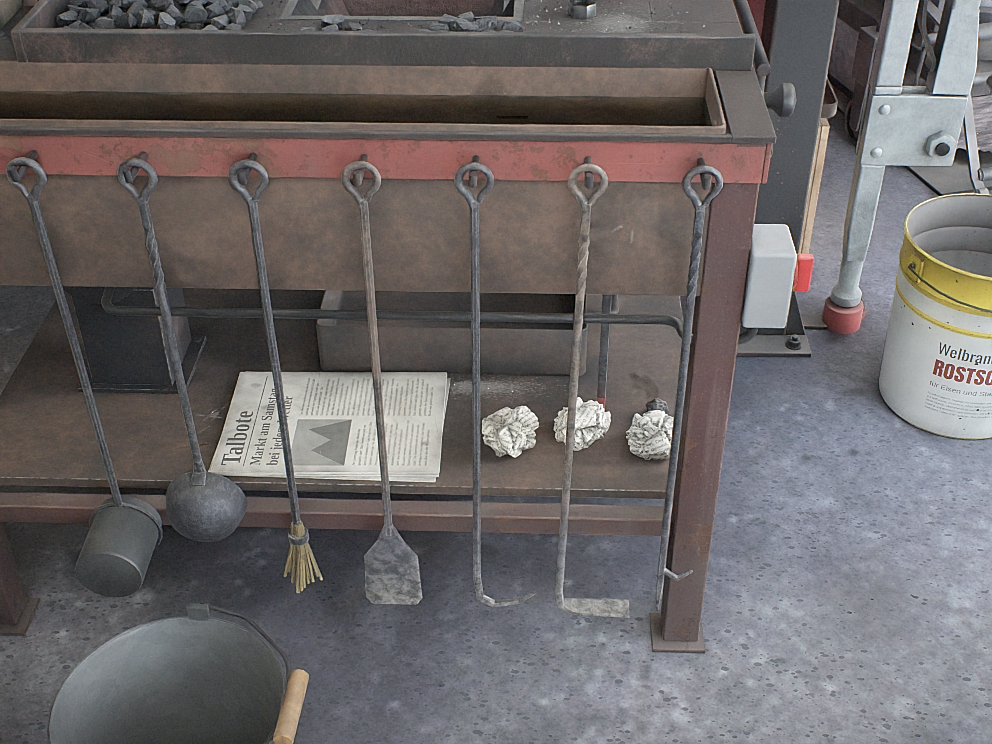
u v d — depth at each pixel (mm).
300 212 1371
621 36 1399
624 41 1402
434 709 1675
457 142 1303
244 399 1808
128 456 1723
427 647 1762
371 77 1439
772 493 2016
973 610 1811
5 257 1421
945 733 1638
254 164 1288
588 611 1657
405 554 1619
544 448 1731
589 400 1817
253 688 1488
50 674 1728
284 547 1924
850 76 3129
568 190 1342
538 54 1415
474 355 1421
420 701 1686
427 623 1798
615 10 1572
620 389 1837
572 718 1662
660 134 1289
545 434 1755
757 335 2356
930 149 2130
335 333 1832
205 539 1582
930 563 1887
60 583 1866
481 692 1698
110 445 1742
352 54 1424
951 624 1789
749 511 1982
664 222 1361
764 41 2071
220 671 1502
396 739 1637
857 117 2937
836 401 2208
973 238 2175
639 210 1353
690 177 1276
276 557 1907
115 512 1612
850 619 1798
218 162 1328
